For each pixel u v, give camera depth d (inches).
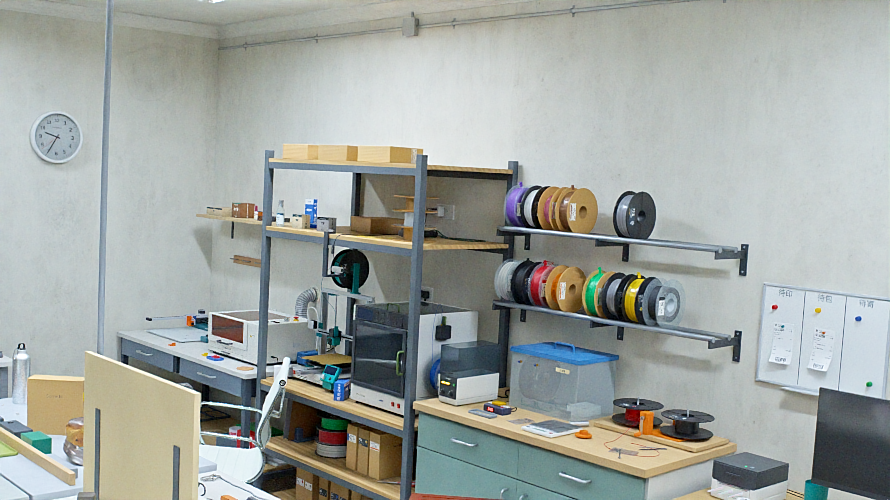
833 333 139.33
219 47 256.14
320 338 208.32
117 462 116.27
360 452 184.57
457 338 181.74
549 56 176.58
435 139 198.19
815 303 141.24
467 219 192.13
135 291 246.73
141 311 248.33
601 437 150.52
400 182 206.00
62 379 146.72
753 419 149.04
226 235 255.04
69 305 235.43
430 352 177.46
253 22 240.30
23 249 226.70
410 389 168.58
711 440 148.61
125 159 241.69
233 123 251.79
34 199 227.38
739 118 149.87
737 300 150.70
